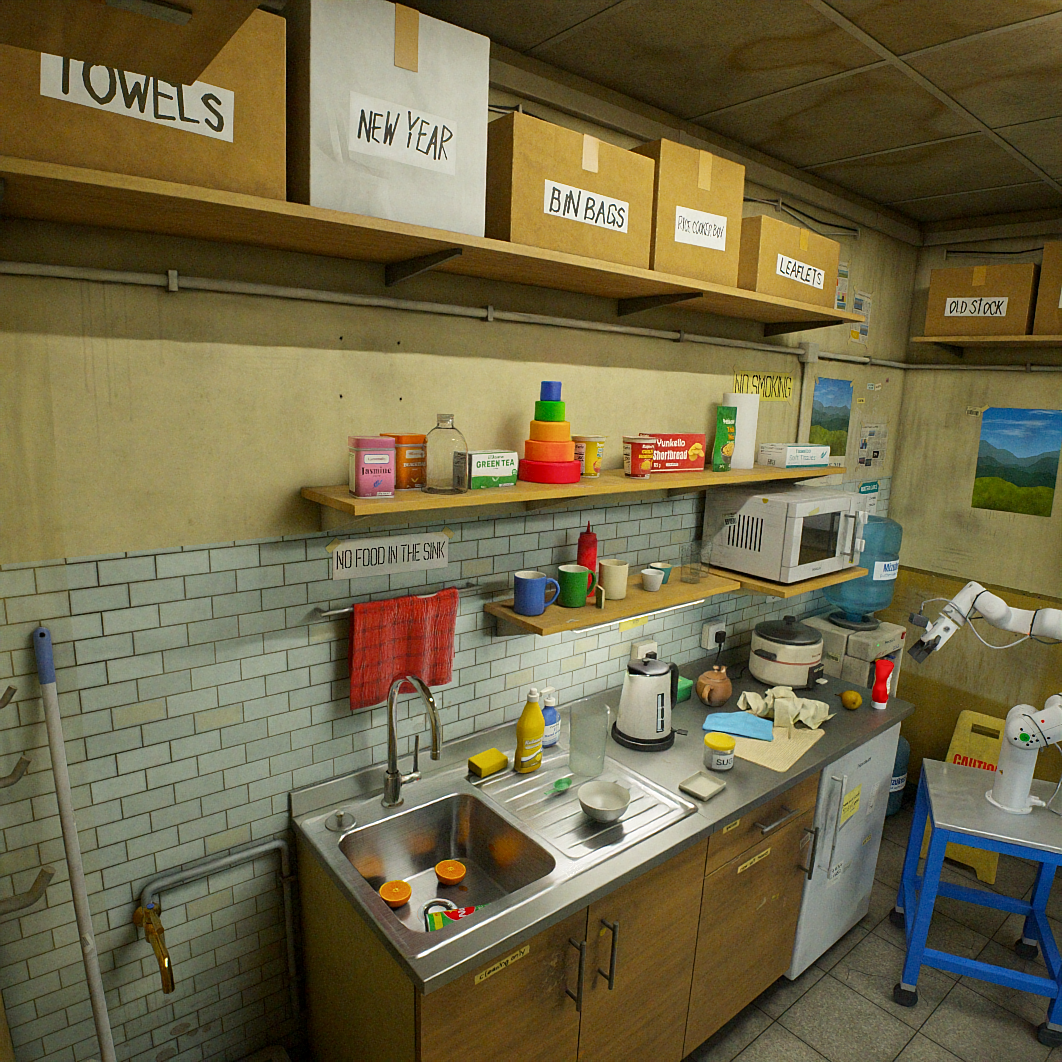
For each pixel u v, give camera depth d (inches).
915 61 61.36
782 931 81.26
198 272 51.00
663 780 71.60
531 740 71.47
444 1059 49.87
